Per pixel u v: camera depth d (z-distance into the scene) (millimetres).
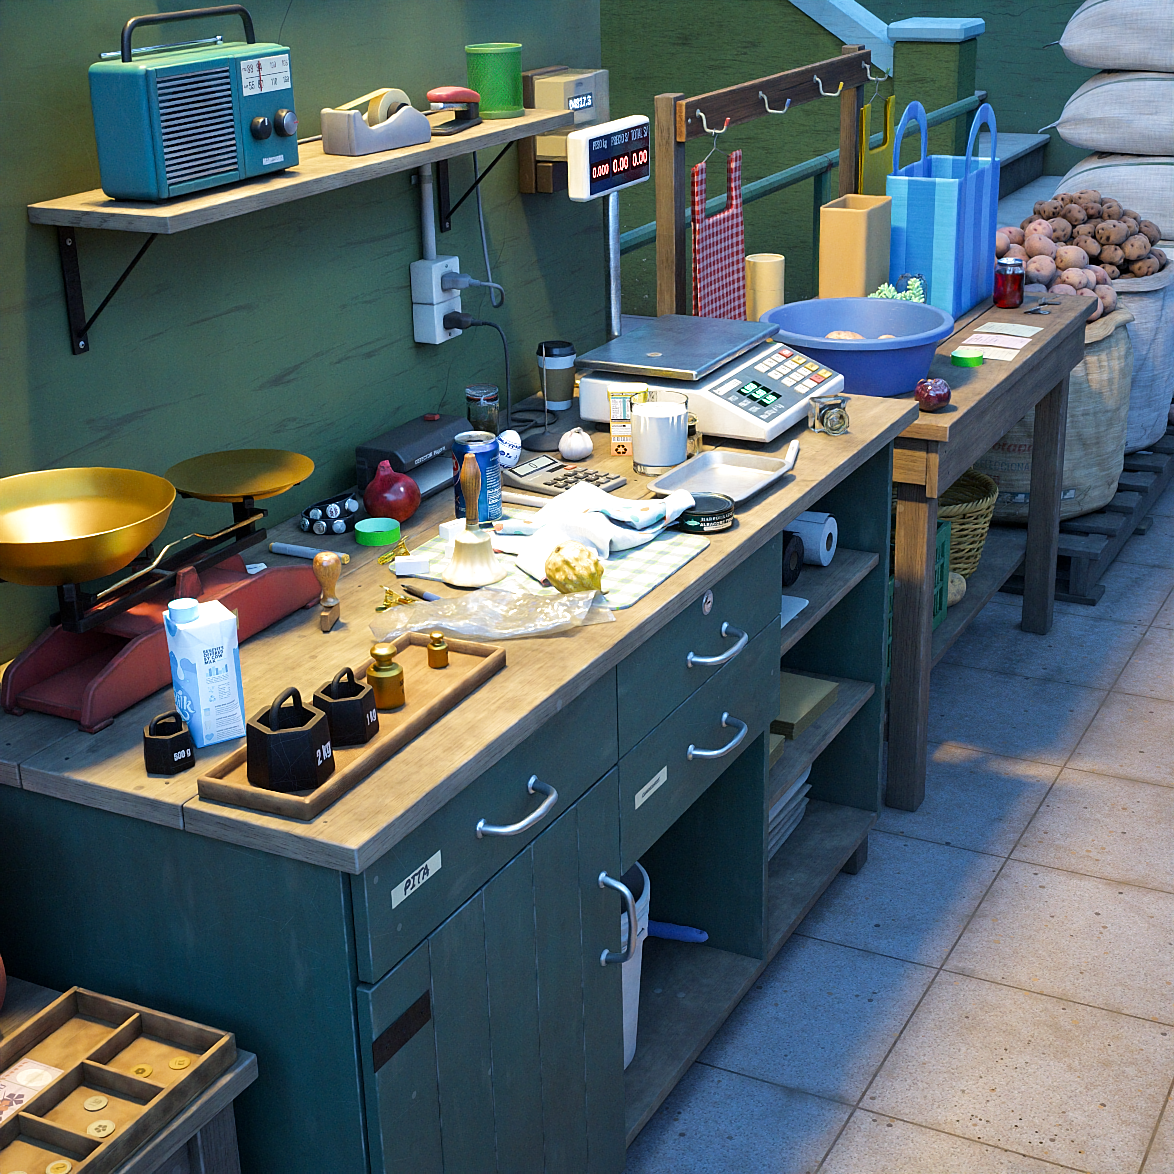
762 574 2568
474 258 2923
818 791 3348
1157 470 5031
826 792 3341
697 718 2434
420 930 1863
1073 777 3646
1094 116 5452
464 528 2475
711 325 3078
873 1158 2594
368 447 2618
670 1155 2612
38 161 2066
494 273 2985
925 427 3216
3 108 2009
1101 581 4619
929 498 3302
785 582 2977
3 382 2068
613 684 2186
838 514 3144
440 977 1914
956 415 3250
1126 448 5042
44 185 2079
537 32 2994
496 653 2062
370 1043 1817
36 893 1972
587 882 2202
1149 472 5040
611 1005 2320
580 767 2139
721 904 2870
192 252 2320
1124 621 4376
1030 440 4463
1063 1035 2852
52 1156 1670
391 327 2743
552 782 2080
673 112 3289
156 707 2004
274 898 1805
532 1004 2118
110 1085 1757
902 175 3931
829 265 3713
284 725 1834
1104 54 5380
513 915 2042
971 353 3601
